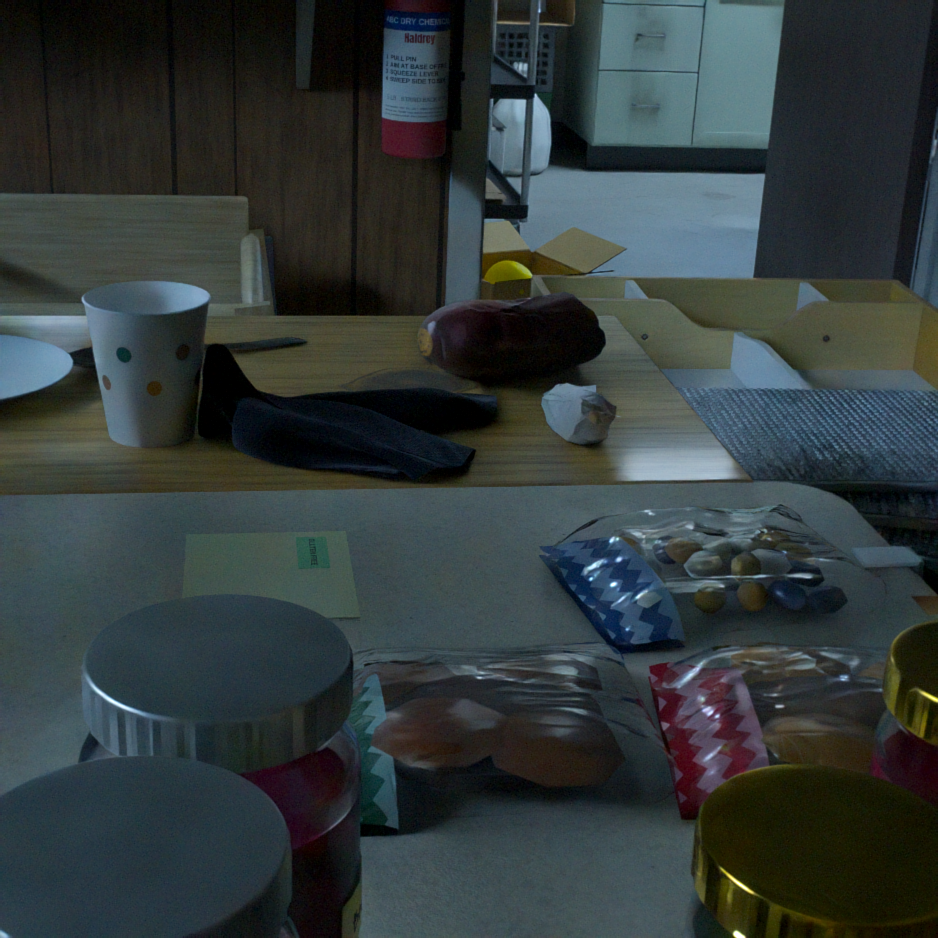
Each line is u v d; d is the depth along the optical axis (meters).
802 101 3.513
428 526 0.824
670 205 5.320
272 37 2.501
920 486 1.380
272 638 0.418
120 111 2.511
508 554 0.794
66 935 0.300
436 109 2.457
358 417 0.975
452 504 0.853
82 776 0.352
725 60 5.752
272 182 2.590
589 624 0.724
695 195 5.506
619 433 1.031
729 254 4.665
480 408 1.035
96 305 0.976
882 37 3.038
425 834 0.562
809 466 1.403
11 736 0.612
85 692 0.399
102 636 0.415
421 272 2.687
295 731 0.387
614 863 0.550
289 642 0.416
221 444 0.981
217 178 2.574
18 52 2.454
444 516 0.837
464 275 2.690
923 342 2.110
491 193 4.493
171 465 0.944
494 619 0.725
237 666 0.403
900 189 2.951
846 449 1.446
